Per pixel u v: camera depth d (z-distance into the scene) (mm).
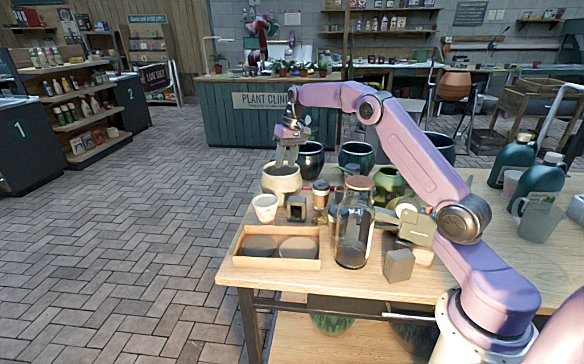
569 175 1274
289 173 1149
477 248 543
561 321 214
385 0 4973
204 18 5467
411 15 5035
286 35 5437
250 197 2809
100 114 3629
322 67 3360
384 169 1060
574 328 204
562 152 3630
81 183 3111
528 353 250
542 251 851
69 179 3199
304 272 790
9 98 2884
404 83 5601
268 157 3671
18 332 1581
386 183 981
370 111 607
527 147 1082
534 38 4981
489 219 543
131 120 4318
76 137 3363
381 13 5075
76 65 3216
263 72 3563
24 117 2804
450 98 3449
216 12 5389
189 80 6095
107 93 4616
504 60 5200
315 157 1203
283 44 5521
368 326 1365
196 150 3913
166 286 1848
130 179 3180
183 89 6210
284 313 1433
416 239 793
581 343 206
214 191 2921
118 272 1962
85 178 3216
